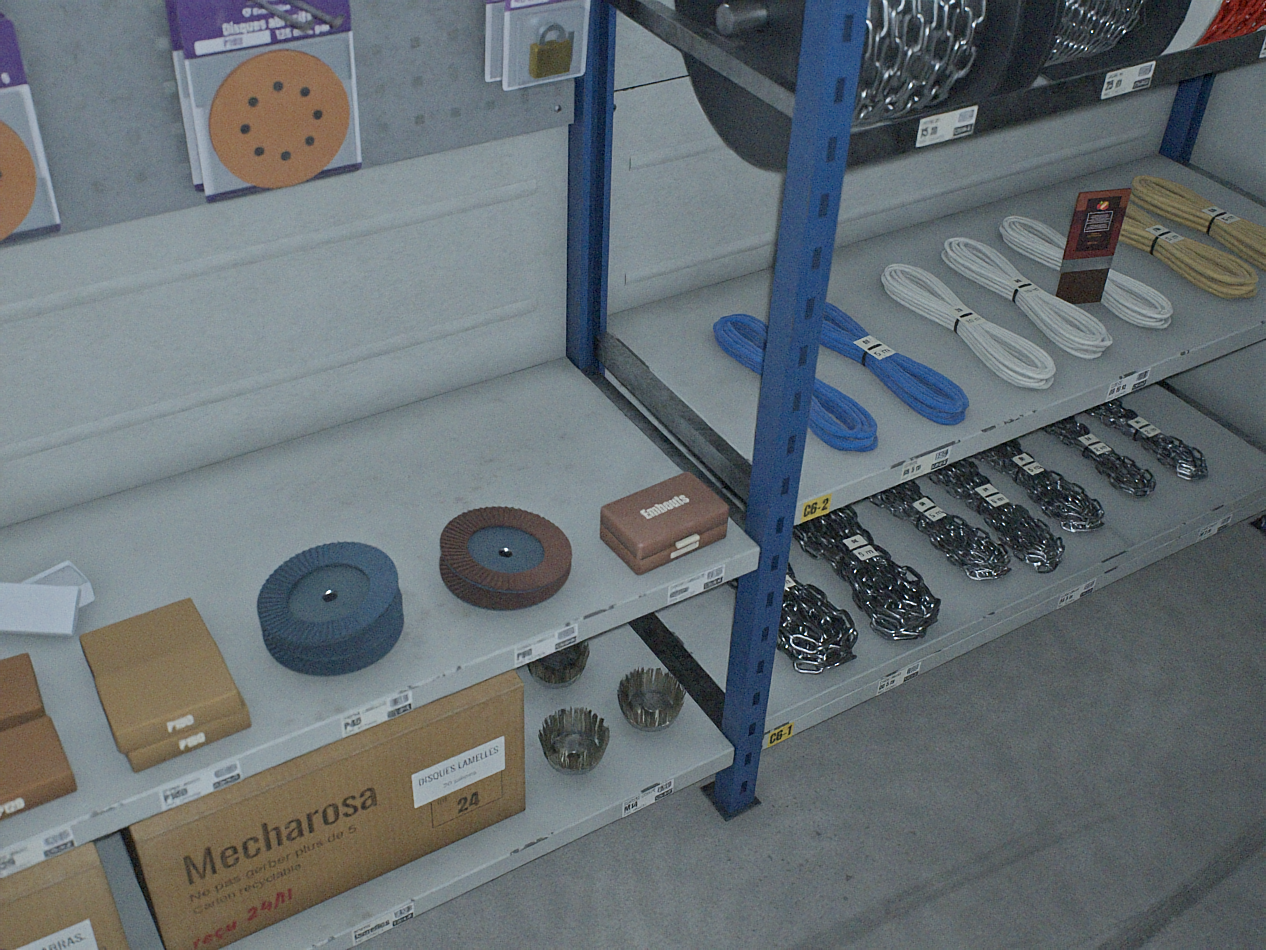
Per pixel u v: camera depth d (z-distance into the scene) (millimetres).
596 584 1328
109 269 1273
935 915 1543
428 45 1297
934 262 1762
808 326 1231
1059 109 1296
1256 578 2008
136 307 1308
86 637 1213
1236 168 1984
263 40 1158
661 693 1599
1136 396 2148
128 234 1264
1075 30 1356
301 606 1221
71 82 1143
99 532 1358
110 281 1279
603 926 1516
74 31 1122
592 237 1559
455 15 1295
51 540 1347
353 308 1439
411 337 1497
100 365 1321
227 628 1263
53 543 1343
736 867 1583
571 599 1311
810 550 1835
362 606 1205
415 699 1228
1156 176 1982
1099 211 1616
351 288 1424
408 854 1417
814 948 1505
